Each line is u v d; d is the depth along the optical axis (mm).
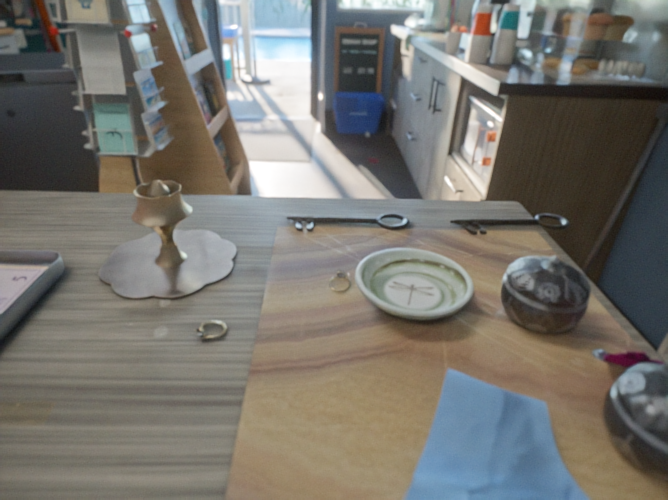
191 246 438
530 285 324
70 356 309
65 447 249
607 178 1638
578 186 1653
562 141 1562
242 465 240
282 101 5151
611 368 312
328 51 4187
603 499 230
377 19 4055
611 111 1511
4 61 2144
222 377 296
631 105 1501
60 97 2046
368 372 301
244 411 271
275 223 492
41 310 351
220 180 2181
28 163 2110
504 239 472
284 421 265
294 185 2967
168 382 291
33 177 2147
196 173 2160
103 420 265
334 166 3309
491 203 558
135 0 1532
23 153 2081
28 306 345
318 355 314
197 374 298
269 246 448
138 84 1600
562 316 320
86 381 290
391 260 398
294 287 384
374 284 374
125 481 233
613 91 1475
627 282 1708
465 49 2293
